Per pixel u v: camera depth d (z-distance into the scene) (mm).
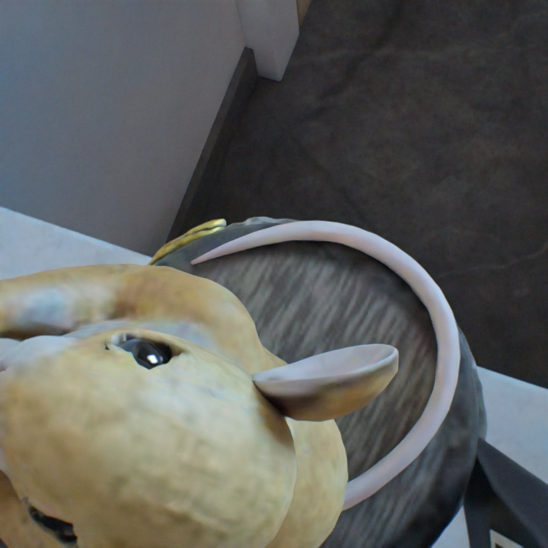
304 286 114
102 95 708
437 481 111
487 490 111
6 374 62
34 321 75
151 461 61
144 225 921
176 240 123
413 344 114
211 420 64
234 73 1050
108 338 66
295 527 83
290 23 1064
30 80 585
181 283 80
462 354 115
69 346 64
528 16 1122
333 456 87
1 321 73
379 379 68
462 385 114
